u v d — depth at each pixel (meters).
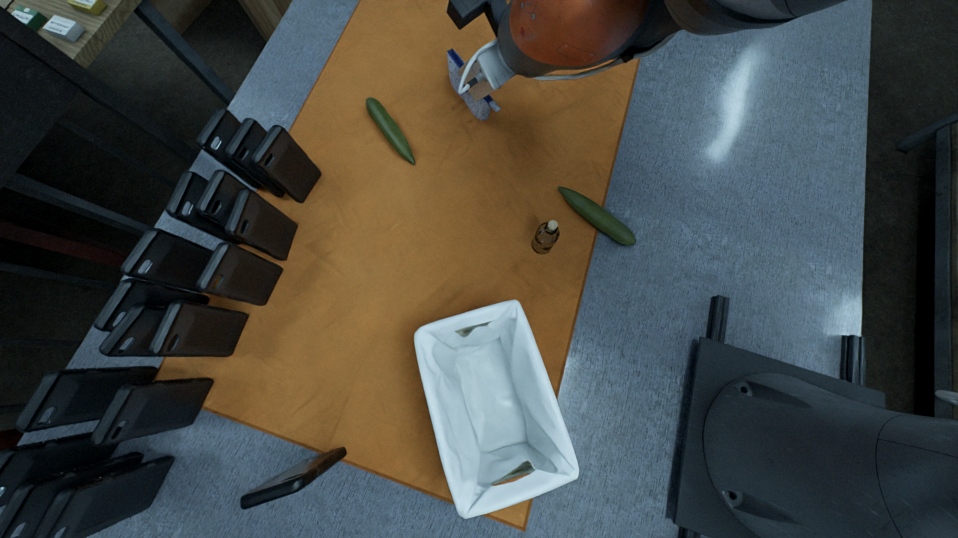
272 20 1.347
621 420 0.545
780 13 0.216
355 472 0.530
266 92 0.726
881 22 1.811
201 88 1.756
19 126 0.502
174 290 0.530
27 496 0.402
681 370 0.565
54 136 1.688
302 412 0.554
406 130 0.696
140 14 0.954
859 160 0.664
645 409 0.549
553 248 0.624
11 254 1.525
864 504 0.333
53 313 1.451
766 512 0.443
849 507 0.343
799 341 0.575
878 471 0.332
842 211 0.636
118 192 1.602
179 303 0.457
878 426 0.355
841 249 0.617
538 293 0.602
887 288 1.434
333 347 0.581
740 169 0.663
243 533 0.511
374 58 0.746
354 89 0.725
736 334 0.579
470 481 0.410
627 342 0.578
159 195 1.595
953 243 1.287
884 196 1.546
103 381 0.490
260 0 1.273
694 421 0.520
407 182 0.664
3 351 1.412
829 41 0.742
